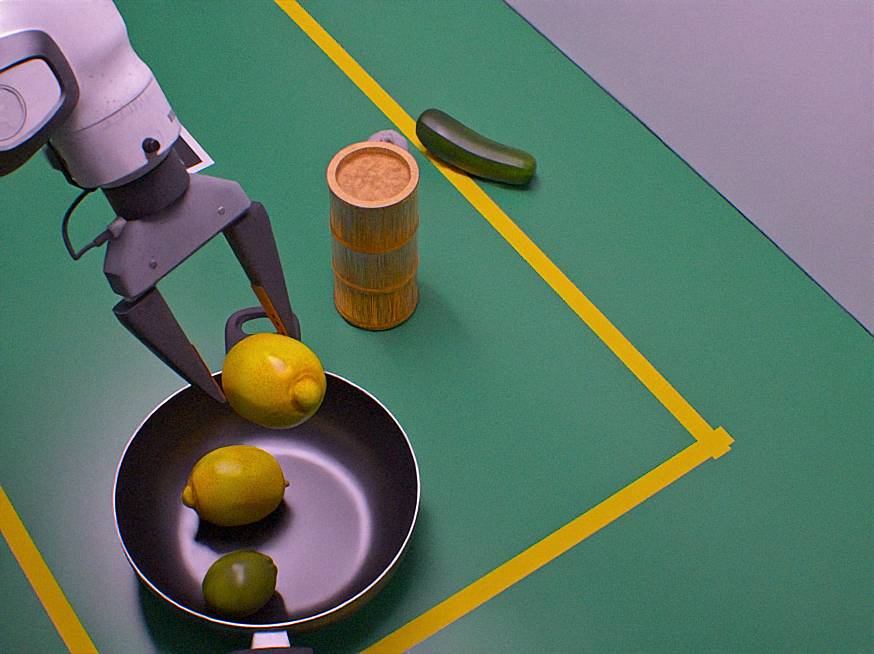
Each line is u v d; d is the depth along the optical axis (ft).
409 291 4.882
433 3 6.033
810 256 5.067
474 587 4.346
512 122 5.590
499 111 5.628
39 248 5.171
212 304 5.017
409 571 4.380
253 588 4.137
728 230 5.256
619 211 5.307
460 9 6.011
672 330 4.966
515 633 4.252
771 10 4.621
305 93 5.682
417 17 5.975
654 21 5.208
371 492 4.528
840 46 4.418
